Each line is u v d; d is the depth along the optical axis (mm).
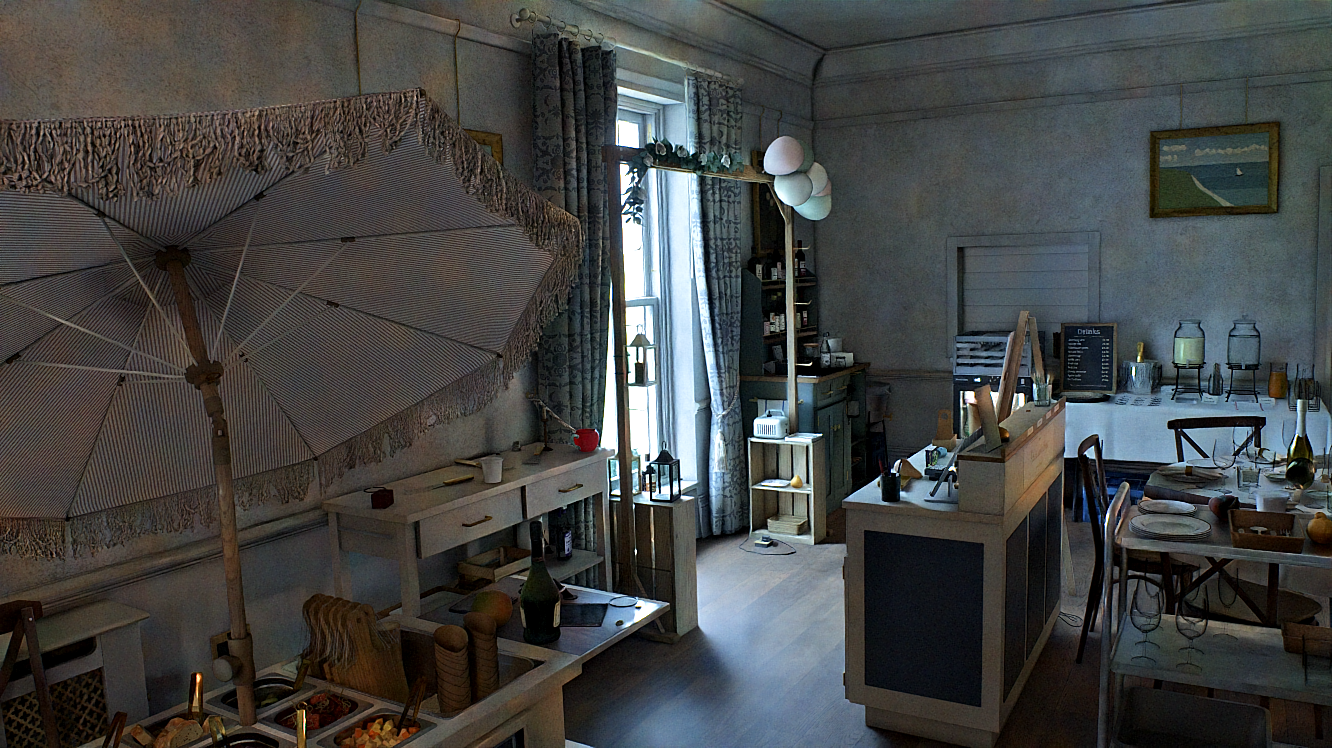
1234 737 2788
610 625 2400
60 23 2614
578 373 4501
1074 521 5926
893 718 3374
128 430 2195
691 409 5801
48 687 2448
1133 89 6036
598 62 4510
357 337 2282
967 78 6592
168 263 1903
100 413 2115
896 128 6892
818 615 4530
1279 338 5792
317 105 1348
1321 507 3272
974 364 6368
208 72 3015
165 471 2344
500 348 2468
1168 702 2884
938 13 5937
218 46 3041
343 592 3433
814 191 5465
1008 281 6774
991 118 6541
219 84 3050
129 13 2783
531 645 2242
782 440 5705
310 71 3352
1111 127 6154
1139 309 6194
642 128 5614
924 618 3239
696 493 5857
